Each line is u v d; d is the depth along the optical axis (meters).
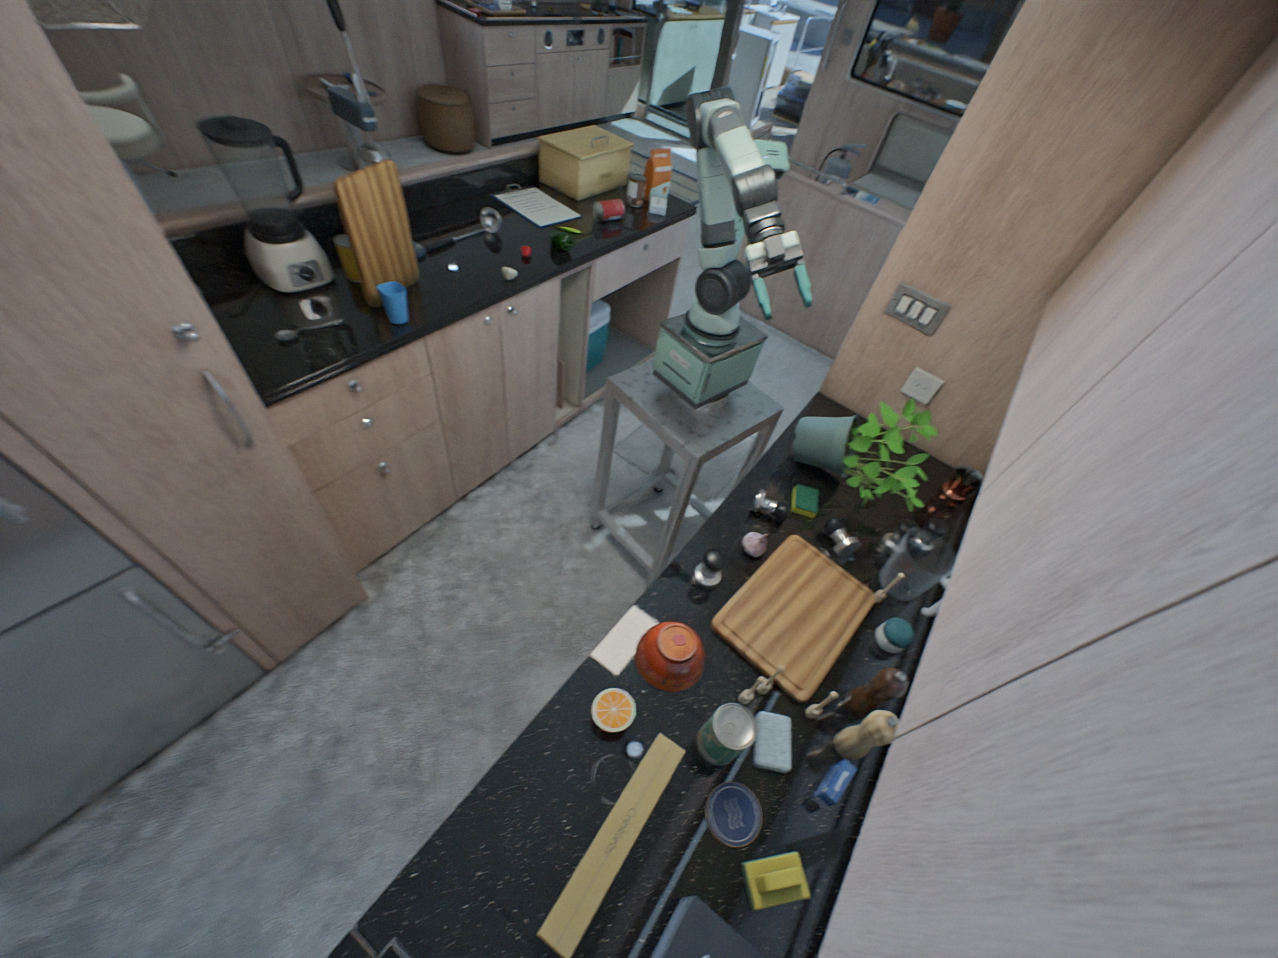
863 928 0.334
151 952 1.266
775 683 1.007
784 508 1.236
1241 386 0.328
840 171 4.276
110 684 1.227
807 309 3.362
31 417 0.859
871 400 1.565
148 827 1.397
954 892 0.279
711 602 1.099
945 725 0.398
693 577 1.129
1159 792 0.210
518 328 1.875
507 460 2.310
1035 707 0.311
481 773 1.603
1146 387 0.444
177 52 3.182
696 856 0.807
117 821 1.395
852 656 1.078
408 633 1.832
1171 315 0.496
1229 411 0.323
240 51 3.386
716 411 1.634
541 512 2.264
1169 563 0.284
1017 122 1.044
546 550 2.149
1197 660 0.231
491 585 2.003
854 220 2.901
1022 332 1.241
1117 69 0.941
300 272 1.446
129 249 0.839
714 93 1.072
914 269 1.294
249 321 1.379
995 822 0.282
